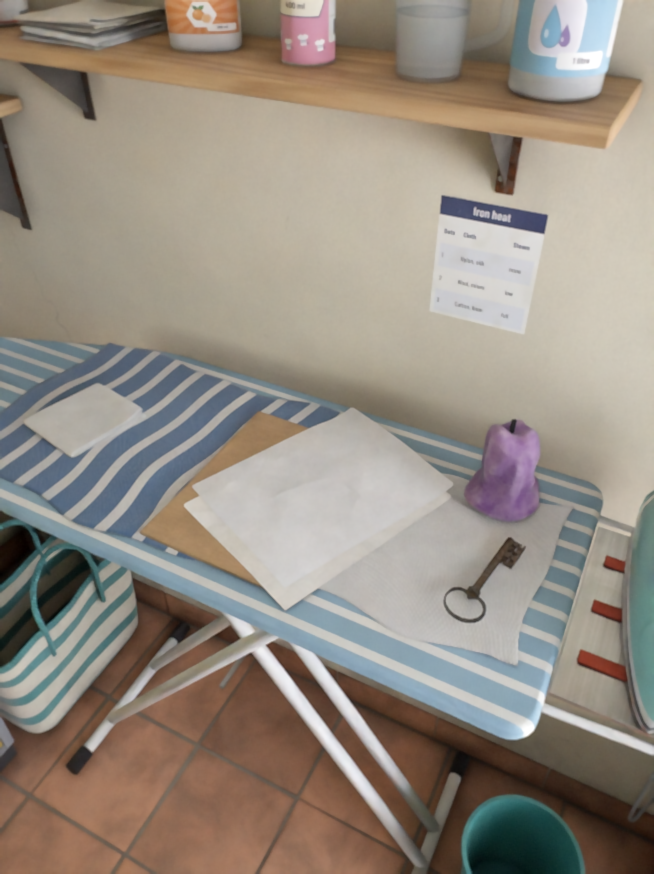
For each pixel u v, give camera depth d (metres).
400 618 0.799
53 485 0.962
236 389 1.132
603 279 0.837
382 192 0.903
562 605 0.815
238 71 0.725
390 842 1.429
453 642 0.775
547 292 0.878
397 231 0.925
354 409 1.083
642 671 0.722
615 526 0.932
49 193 1.177
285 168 0.947
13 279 1.352
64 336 1.381
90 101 1.028
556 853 1.265
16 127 1.127
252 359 1.180
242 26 0.863
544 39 0.613
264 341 1.145
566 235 0.828
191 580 0.841
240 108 0.927
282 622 0.797
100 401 1.093
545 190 0.810
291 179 0.953
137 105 0.998
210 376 1.157
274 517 0.909
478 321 0.944
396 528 0.901
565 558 0.868
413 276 0.952
